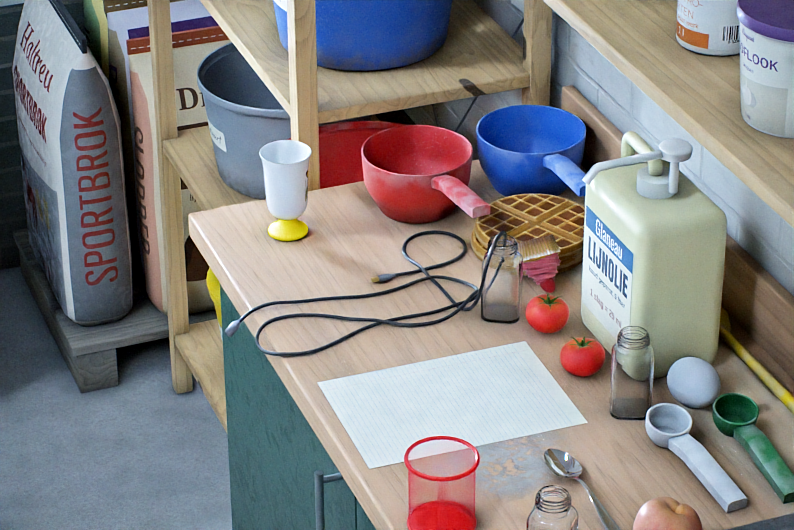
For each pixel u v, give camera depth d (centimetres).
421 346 314.6
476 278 330.3
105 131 448.8
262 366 338.9
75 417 461.6
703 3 282.3
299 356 312.6
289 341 315.9
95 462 448.1
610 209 301.4
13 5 483.7
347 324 319.7
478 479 287.7
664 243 295.4
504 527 279.2
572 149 344.8
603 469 289.5
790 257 305.4
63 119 445.5
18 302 500.1
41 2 462.6
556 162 338.9
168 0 426.4
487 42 373.9
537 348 314.0
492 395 304.0
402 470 289.6
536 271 324.2
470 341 315.7
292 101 352.1
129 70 449.6
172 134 439.9
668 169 302.4
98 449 451.9
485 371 309.0
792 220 252.1
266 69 365.6
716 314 304.4
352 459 291.7
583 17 296.0
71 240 458.5
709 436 295.7
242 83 433.5
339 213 347.0
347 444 294.6
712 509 282.2
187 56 450.3
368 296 325.6
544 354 312.7
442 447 279.1
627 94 343.7
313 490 325.1
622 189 302.4
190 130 443.4
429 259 335.0
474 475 275.1
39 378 474.0
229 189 422.8
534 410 300.9
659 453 292.5
